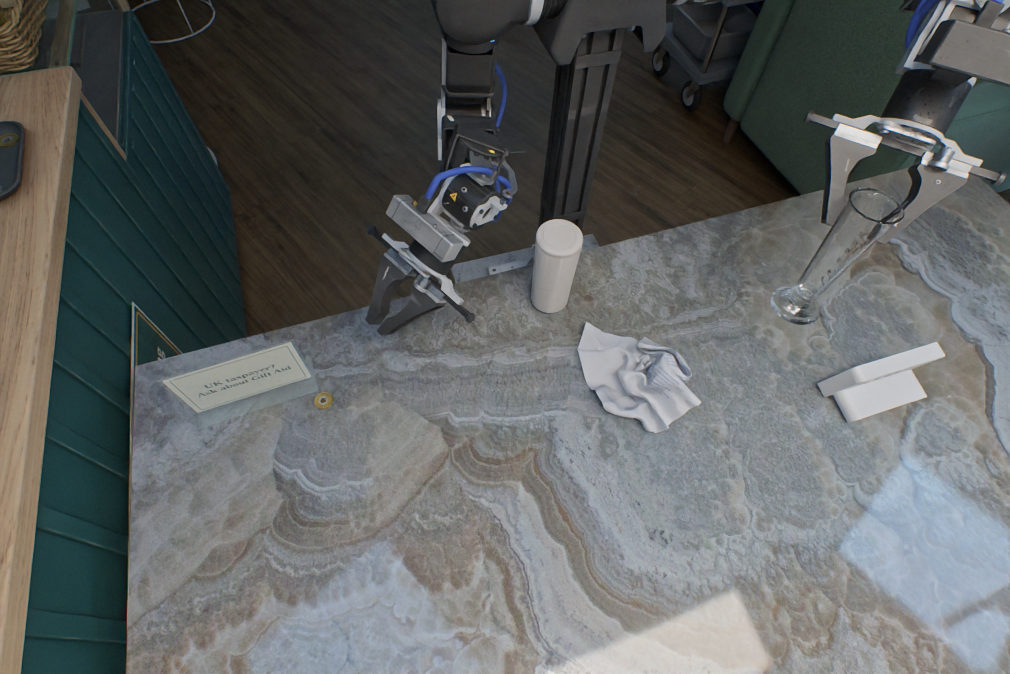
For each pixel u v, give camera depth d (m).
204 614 0.564
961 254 0.874
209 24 2.618
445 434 0.680
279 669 0.540
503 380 0.724
